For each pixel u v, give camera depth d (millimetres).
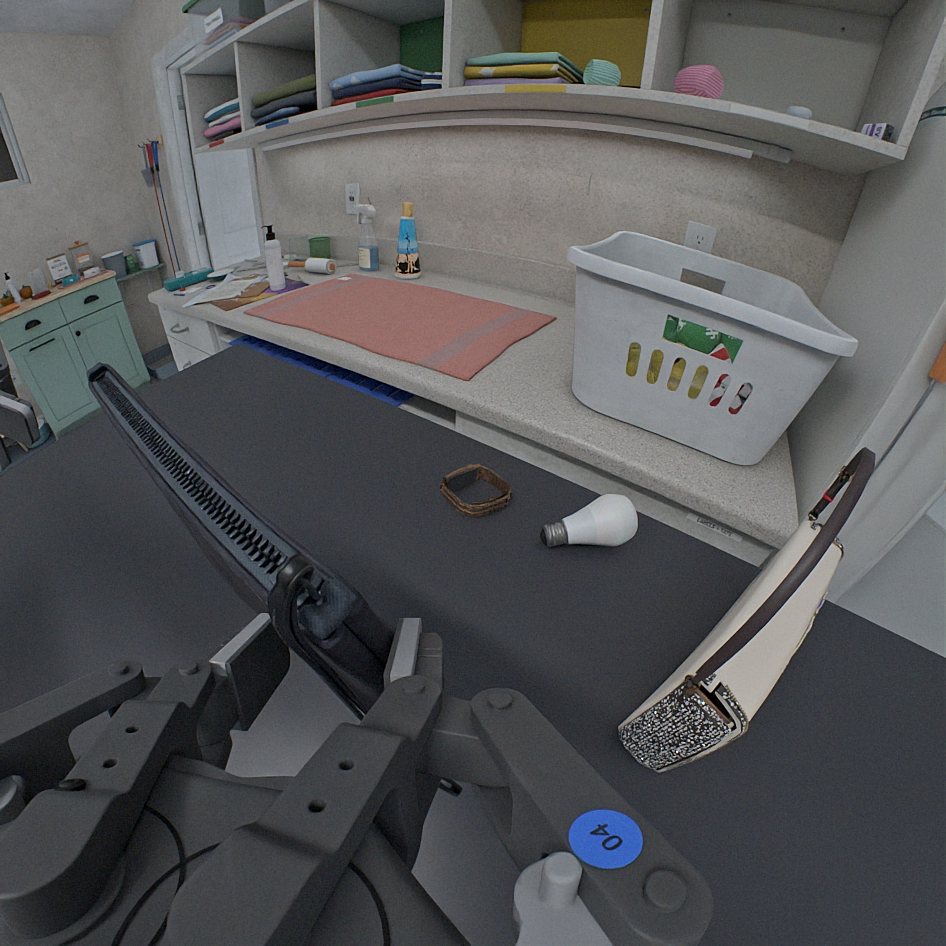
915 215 304
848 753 238
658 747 229
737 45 462
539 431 581
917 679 278
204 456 526
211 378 705
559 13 581
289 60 856
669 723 213
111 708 65
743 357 423
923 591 519
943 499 539
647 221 804
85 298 1710
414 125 840
